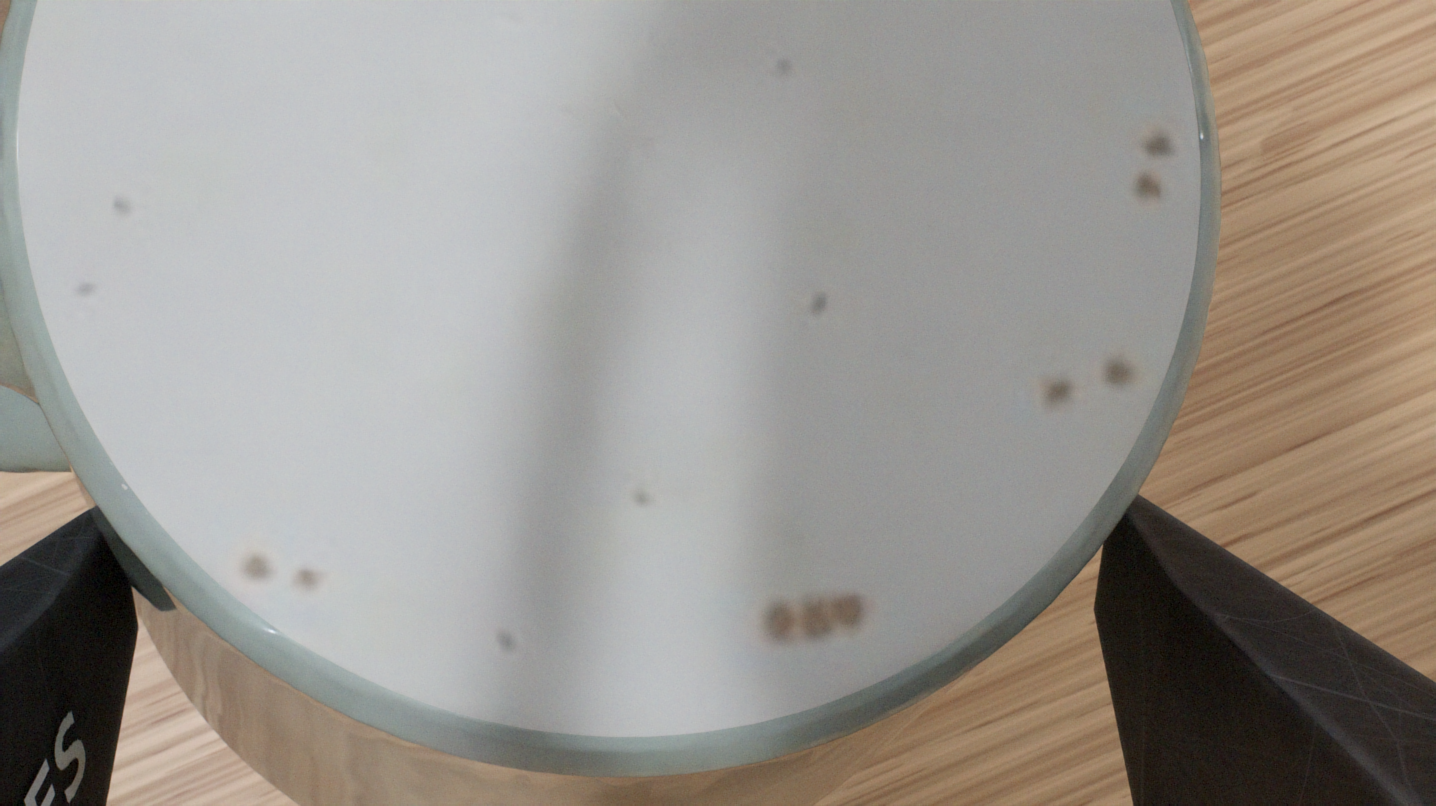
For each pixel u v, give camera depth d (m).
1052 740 0.286
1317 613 0.108
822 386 0.098
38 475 0.285
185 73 0.096
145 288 0.094
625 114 0.099
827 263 0.099
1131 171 0.102
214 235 0.095
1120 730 0.125
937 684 0.098
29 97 0.095
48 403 0.094
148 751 0.283
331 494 0.094
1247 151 0.292
